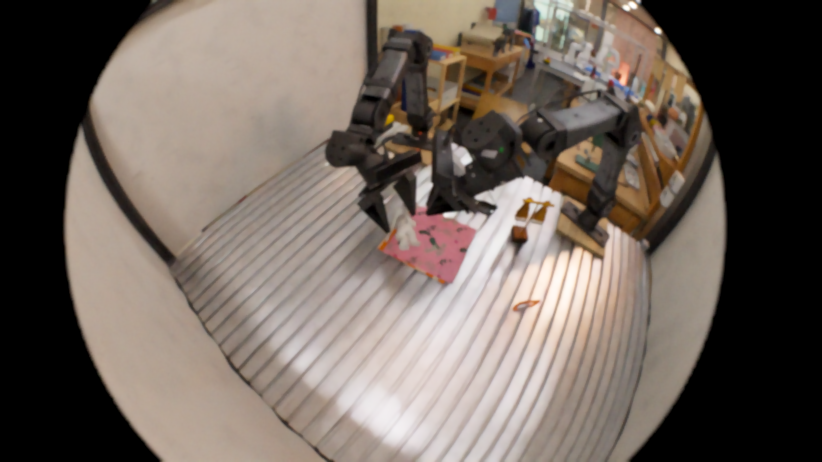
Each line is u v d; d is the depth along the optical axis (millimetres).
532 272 609
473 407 424
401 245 528
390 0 1516
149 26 239
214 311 516
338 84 852
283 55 611
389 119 973
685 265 398
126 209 396
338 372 457
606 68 1960
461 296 569
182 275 566
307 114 814
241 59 518
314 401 416
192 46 384
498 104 2206
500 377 450
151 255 471
